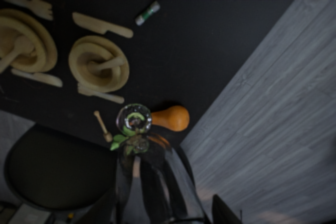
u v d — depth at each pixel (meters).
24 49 0.360
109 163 0.824
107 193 0.094
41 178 0.708
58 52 0.385
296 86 1.179
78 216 3.016
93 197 0.727
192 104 0.445
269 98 1.254
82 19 0.332
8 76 0.435
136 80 0.414
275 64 1.097
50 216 2.700
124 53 0.375
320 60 1.060
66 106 0.482
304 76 1.131
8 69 0.422
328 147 1.516
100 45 0.355
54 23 0.347
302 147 1.540
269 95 1.239
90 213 0.076
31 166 0.712
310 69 1.099
